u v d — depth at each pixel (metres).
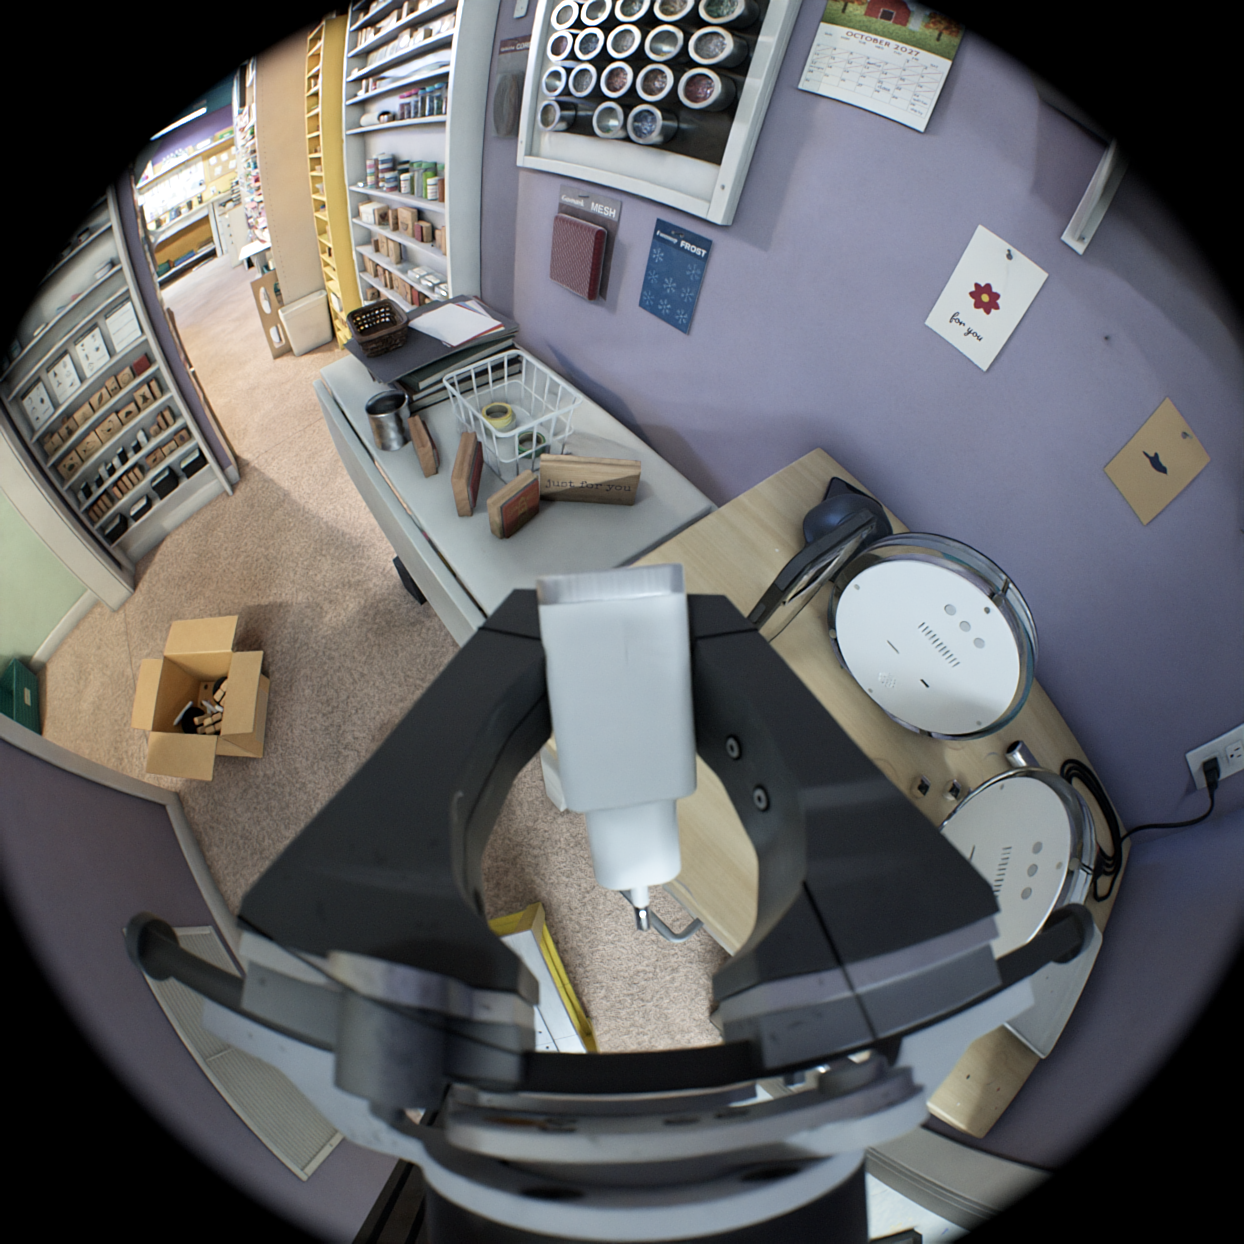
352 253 1.262
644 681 0.090
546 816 1.130
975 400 0.347
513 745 0.089
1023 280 0.229
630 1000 0.942
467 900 0.056
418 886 0.052
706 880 0.303
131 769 0.876
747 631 0.096
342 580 1.317
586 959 0.979
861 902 0.054
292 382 1.713
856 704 0.383
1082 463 0.284
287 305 1.578
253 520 1.354
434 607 0.769
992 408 0.337
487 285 0.831
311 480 1.467
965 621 0.270
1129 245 0.115
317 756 1.078
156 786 0.808
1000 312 0.268
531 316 0.797
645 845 0.095
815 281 0.396
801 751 0.074
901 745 0.372
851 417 0.477
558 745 0.091
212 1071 0.317
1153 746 0.307
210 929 0.676
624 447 0.684
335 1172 0.317
